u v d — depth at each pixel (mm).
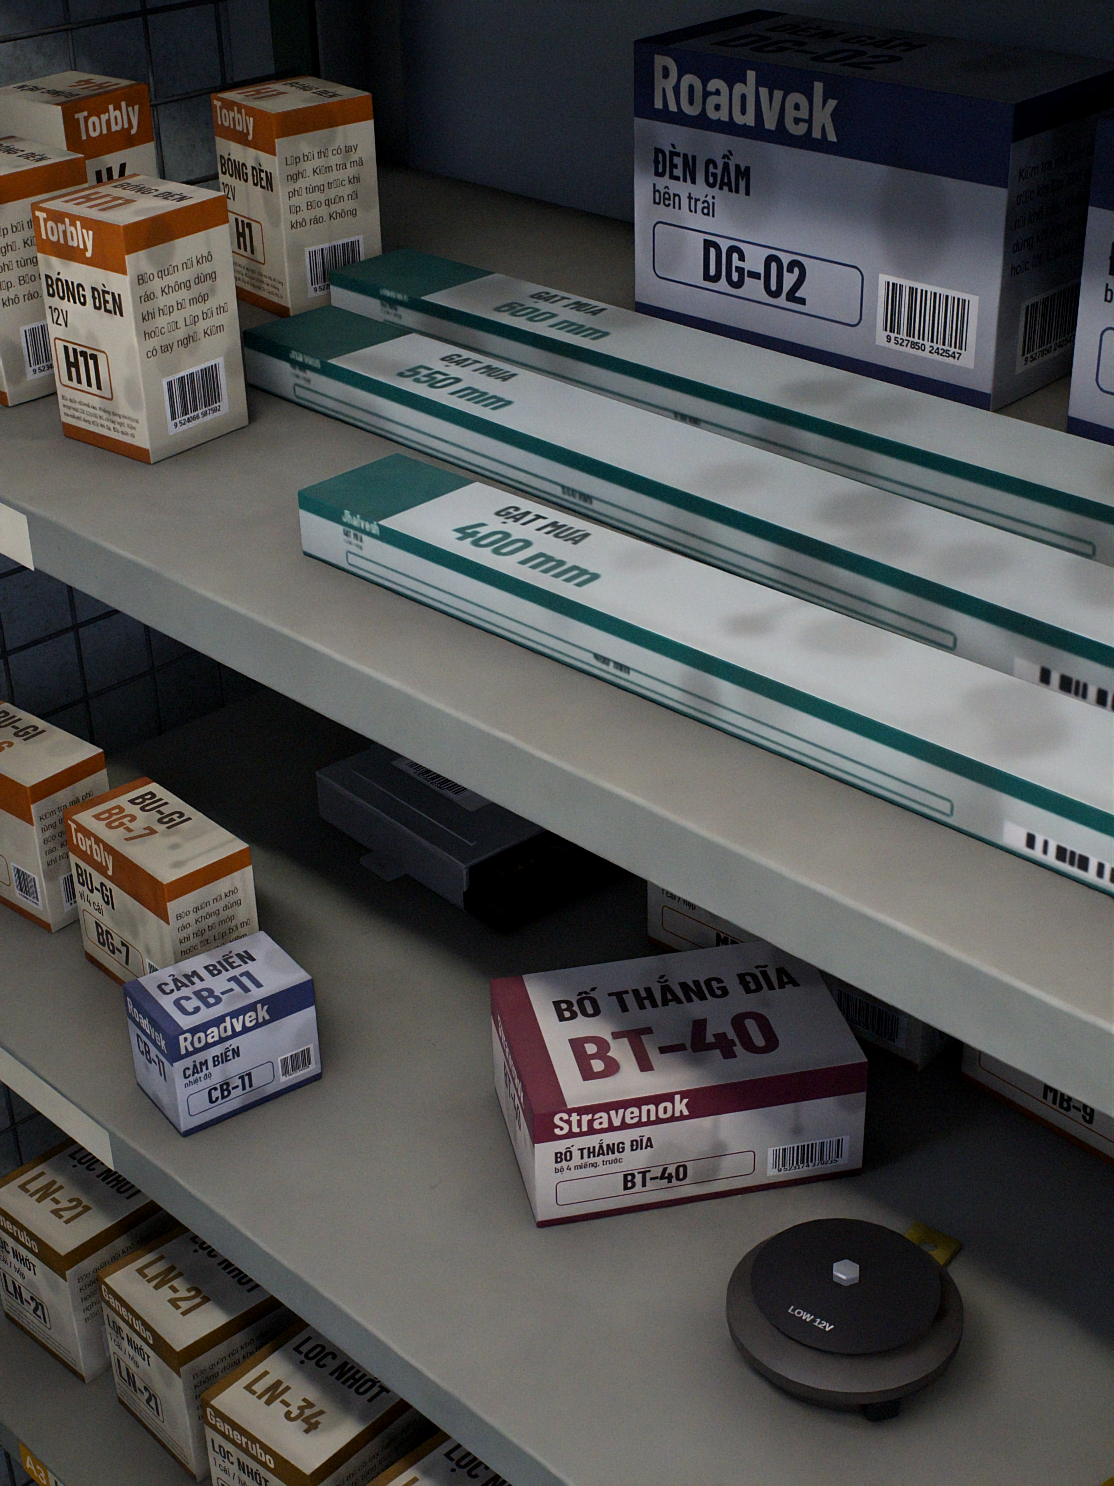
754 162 942
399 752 720
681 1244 931
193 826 1067
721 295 984
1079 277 925
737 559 769
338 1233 942
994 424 826
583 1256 926
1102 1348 873
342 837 1229
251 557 797
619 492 802
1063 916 580
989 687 640
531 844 1173
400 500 775
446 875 1160
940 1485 814
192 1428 1220
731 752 662
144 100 1046
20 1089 1069
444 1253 930
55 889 1142
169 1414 1234
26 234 918
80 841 1080
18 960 1130
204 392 889
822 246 934
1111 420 864
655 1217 946
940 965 572
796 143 923
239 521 826
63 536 832
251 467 874
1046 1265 915
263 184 1013
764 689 652
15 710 1178
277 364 935
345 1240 938
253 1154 990
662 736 672
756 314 974
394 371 894
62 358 888
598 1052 945
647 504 793
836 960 601
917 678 646
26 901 1155
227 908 1055
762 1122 939
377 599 763
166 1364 1208
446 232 1163
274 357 935
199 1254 1255
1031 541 731
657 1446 833
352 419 909
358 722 731
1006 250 874
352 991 1099
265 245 1030
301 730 1341
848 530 742
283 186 1004
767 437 860
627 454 808
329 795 1230
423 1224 946
